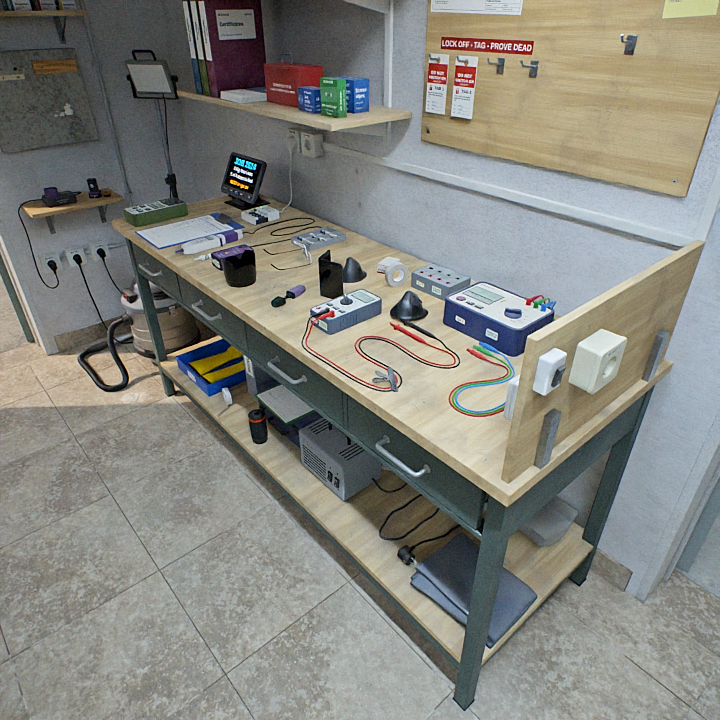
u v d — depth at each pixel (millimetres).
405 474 1249
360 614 1685
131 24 2556
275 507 2044
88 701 1479
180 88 2787
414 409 1152
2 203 2516
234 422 2149
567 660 1563
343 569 1819
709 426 1343
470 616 1253
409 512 1764
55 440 2366
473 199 1635
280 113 1661
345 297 1457
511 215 1554
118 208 2861
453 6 1438
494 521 1056
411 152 1754
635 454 1533
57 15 2212
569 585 1764
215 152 2754
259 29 1927
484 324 1344
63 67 2388
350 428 1367
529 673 1534
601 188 1329
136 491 2116
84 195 2666
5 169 2470
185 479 2168
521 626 1500
